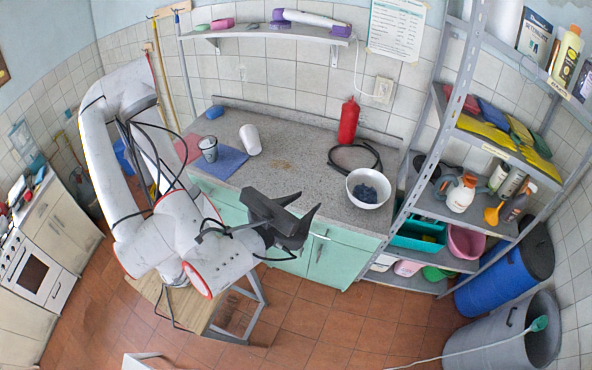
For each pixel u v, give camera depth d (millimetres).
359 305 1347
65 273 1040
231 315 1294
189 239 346
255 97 1201
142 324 1128
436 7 552
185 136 1113
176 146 1062
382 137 1055
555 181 398
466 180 700
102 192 321
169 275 576
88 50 1224
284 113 1184
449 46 636
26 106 757
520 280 665
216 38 1001
